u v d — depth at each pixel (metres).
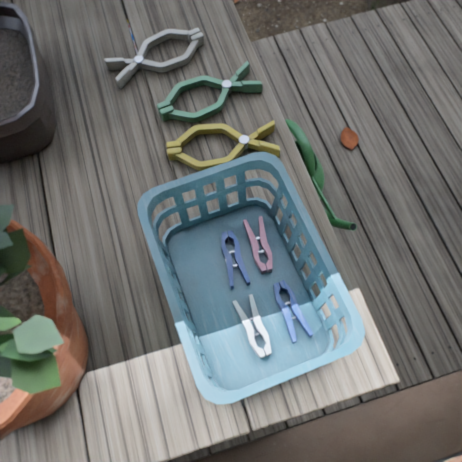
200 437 0.424
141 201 0.426
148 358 0.454
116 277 0.488
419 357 1.207
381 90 1.553
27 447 0.425
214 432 0.426
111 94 0.584
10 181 0.538
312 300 0.464
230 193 0.523
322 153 1.461
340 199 1.395
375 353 0.450
